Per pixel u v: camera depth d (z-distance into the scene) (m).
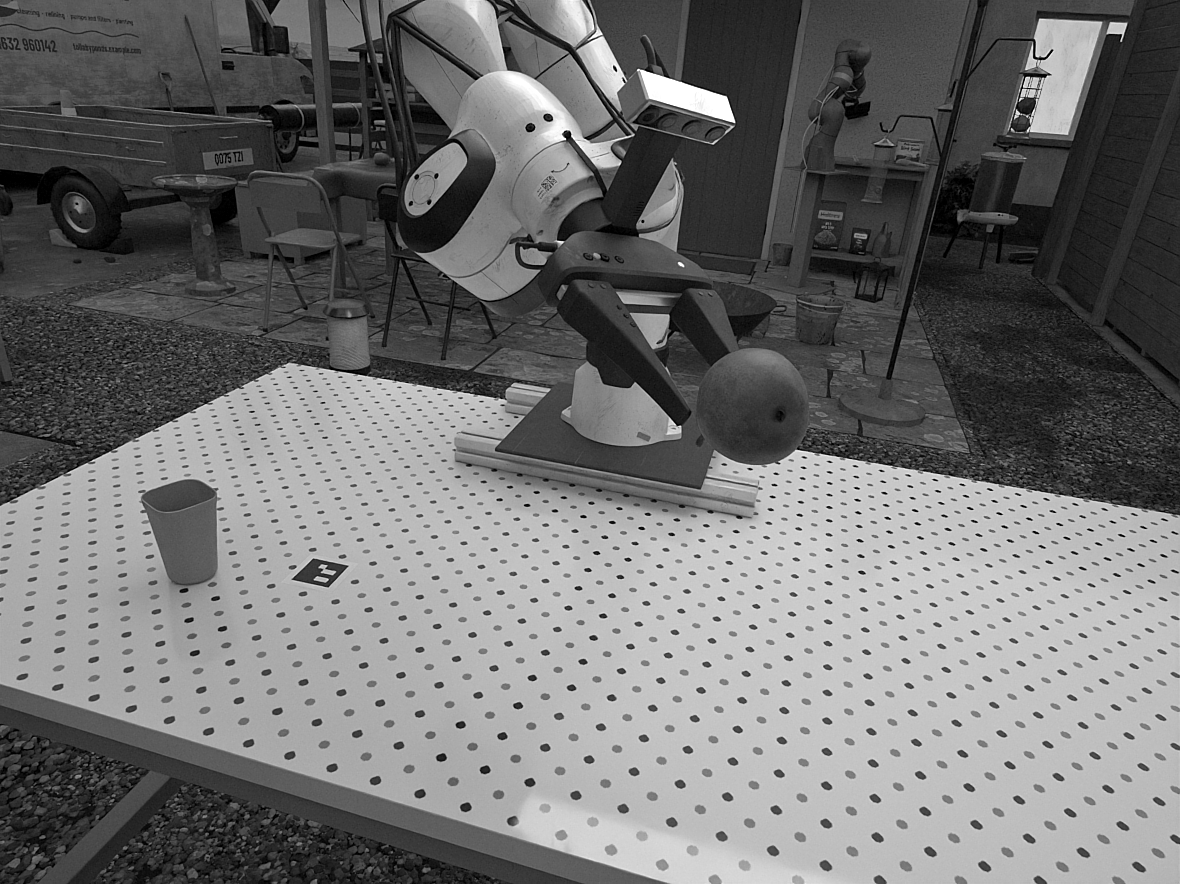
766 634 0.848
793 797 0.655
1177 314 4.335
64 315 4.085
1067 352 4.714
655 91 0.525
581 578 0.919
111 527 0.949
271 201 3.767
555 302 0.567
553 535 1.000
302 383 1.404
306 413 1.288
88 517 0.966
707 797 0.649
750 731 0.719
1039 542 1.067
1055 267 6.440
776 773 0.677
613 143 0.625
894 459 3.153
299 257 5.351
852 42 5.181
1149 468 3.240
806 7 5.817
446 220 0.657
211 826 1.471
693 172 6.516
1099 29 8.299
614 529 1.024
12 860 1.384
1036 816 0.654
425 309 4.271
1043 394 4.004
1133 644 0.876
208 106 8.847
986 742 0.726
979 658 0.836
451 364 3.813
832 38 5.861
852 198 6.264
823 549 1.014
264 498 1.035
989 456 3.245
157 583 0.857
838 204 6.089
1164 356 4.394
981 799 0.666
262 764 0.653
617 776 0.663
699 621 0.861
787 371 0.483
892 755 0.704
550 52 0.950
